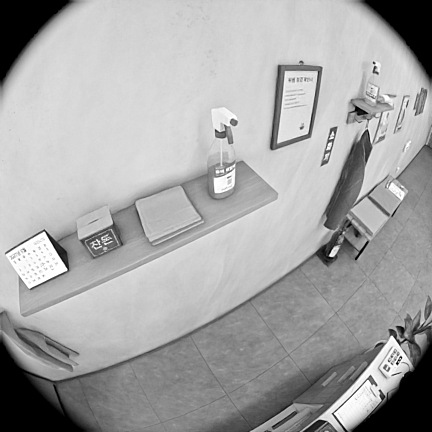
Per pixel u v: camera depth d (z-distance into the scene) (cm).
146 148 59.8
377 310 171.0
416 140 288.4
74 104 40.8
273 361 154.9
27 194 44.9
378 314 167.8
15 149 36.2
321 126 95.5
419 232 229.5
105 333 108.6
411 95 149.7
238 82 60.9
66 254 55.7
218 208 67.0
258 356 159.1
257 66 59.9
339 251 222.8
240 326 178.1
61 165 47.6
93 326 98.2
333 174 133.6
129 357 151.3
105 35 34.2
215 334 173.8
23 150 38.0
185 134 63.8
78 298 79.8
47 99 35.5
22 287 46.6
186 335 173.1
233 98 63.9
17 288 56.8
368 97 91.4
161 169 67.0
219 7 41.7
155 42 41.8
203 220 62.9
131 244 58.8
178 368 152.9
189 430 114.1
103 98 44.3
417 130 253.5
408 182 305.0
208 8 40.8
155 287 104.4
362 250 201.0
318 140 101.1
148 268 92.6
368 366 71.4
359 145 118.8
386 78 101.9
